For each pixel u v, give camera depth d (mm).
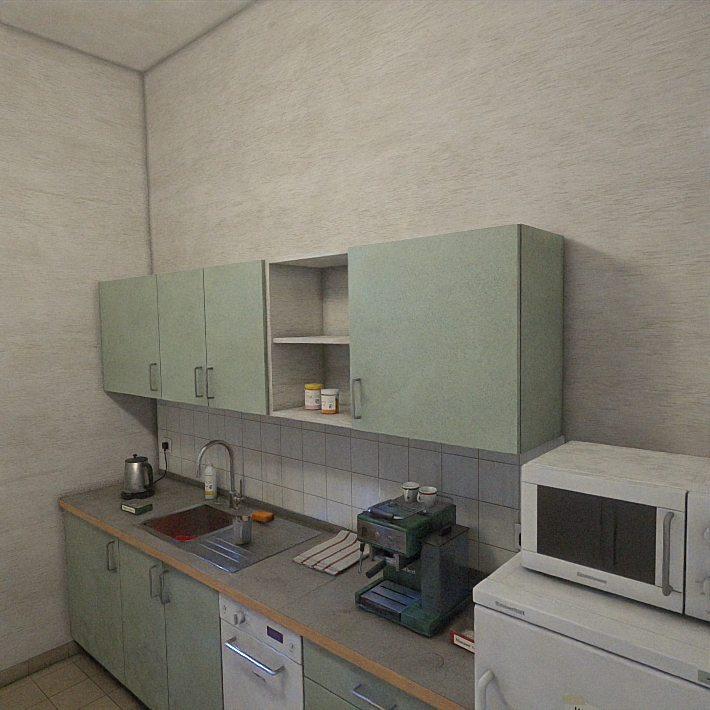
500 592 1188
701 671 924
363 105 2146
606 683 1031
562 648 1084
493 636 1185
